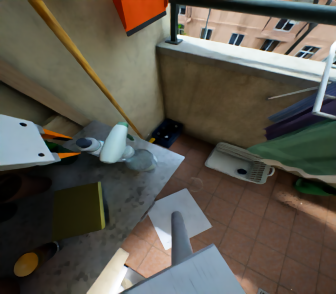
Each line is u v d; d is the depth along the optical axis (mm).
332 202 1021
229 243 912
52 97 286
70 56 299
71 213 271
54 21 210
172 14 423
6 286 227
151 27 440
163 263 869
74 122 384
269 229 945
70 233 255
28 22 221
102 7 294
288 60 436
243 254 881
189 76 597
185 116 977
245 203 1030
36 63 259
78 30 283
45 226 284
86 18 282
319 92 240
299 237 918
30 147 125
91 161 355
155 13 345
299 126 309
